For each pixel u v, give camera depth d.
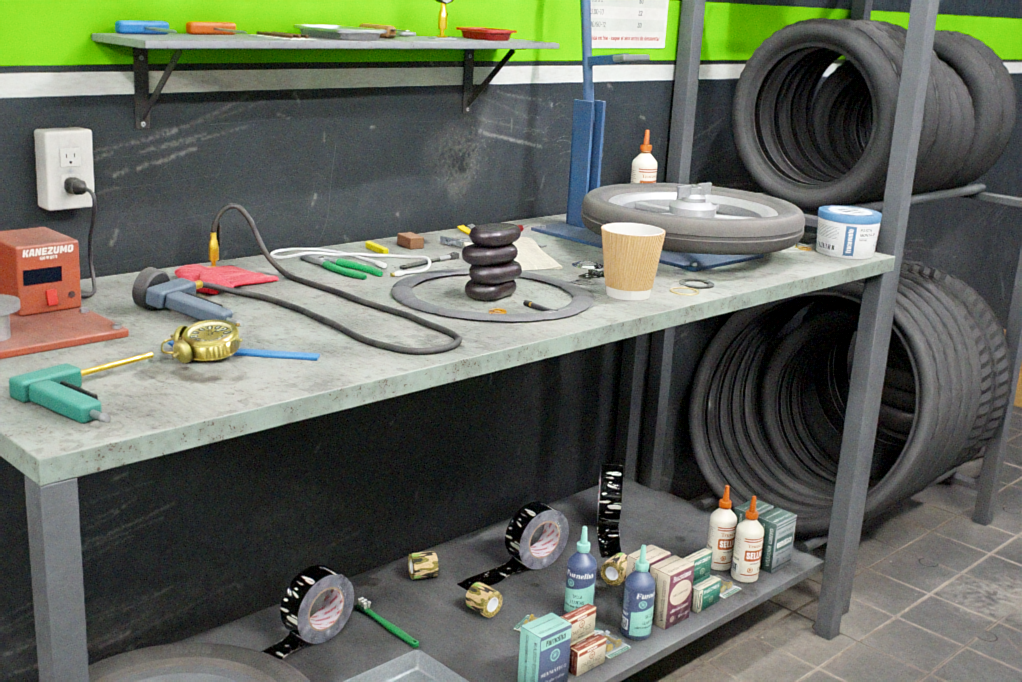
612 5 2.586
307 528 2.334
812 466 3.188
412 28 2.221
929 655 2.559
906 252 3.849
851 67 2.822
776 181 2.705
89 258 1.800
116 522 2.028
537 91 2.492
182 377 1.451
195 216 1.995
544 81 2.499
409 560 2.407
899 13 3.458
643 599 2.190
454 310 1.780
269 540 2.274
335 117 2.147
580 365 2.809
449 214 2.400
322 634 2.145
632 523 2.704
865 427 2.468
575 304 1.852
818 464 3.183
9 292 1.628
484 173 2.441
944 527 3.198
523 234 2.392
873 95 2.503
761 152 2.728
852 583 2.702
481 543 2.567
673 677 2.428
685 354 3.103
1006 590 2.867
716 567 2.500
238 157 2.026
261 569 2.277
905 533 3.149
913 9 2.342
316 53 2.086
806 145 2.884
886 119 2.475
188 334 1.517
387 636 2.183
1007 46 4.016
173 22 1.884
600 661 2.128
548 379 2.740
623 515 2.742
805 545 2.758
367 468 2.409
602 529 2.650
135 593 2.089
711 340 3.110
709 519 2.746
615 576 2.426
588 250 2.278
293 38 1.891
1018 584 2.899
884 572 2.926
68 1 1.758
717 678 2.432
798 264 2.258
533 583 2.408
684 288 2.022
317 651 2.122
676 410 3.136
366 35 1.961
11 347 1.489
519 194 2.528
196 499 2.133
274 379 1.462
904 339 2.788
